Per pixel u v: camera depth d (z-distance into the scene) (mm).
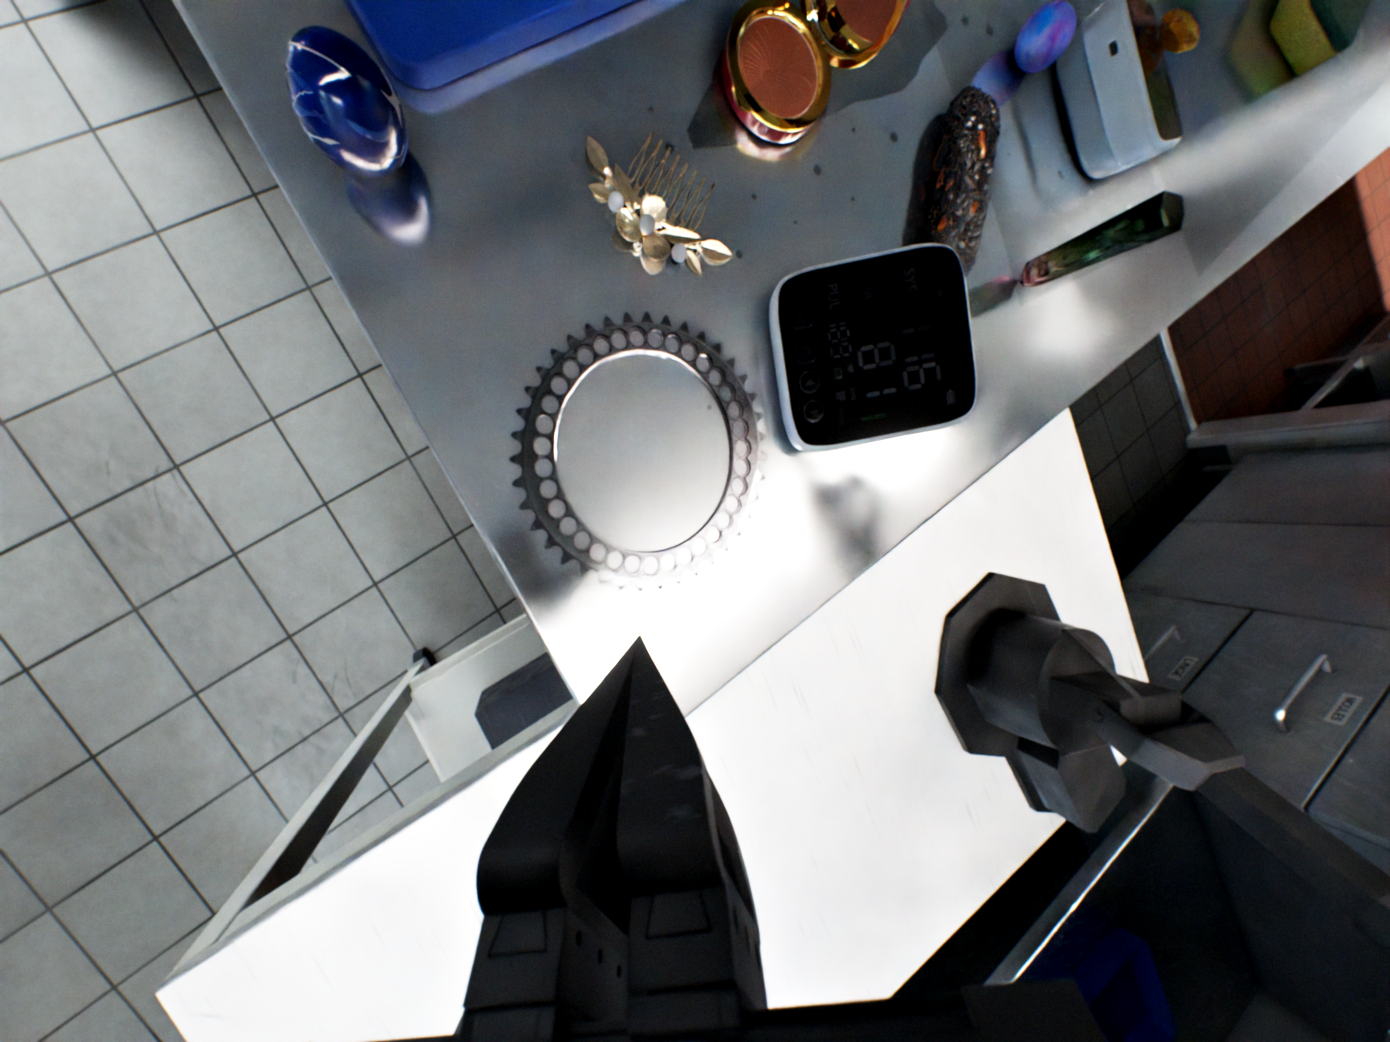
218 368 943
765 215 294
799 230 301
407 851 374
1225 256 426
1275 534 1333
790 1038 68
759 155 292
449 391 244
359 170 211
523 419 254
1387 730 863
